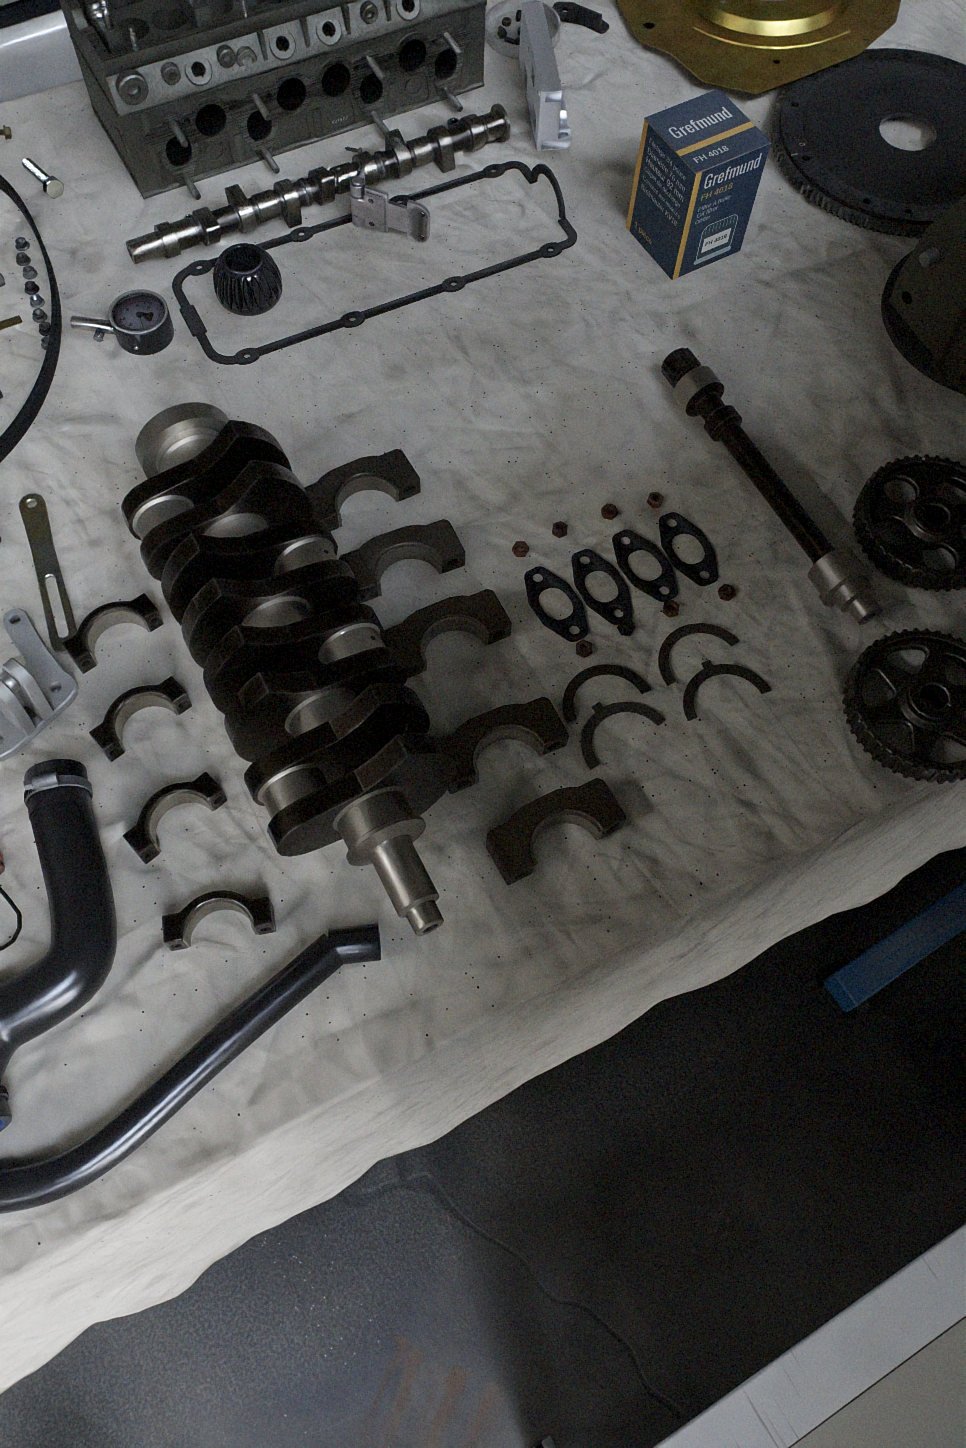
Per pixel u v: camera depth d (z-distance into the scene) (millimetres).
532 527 1004
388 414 1057
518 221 1171
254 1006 790
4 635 946
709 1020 1590
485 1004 818
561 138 1209
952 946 1643
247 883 856
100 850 837
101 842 868
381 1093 847
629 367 1087
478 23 1197
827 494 1026
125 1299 1037
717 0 1295
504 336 1102
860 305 1128
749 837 879
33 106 1230
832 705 932
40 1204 743
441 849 871
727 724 922
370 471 1000
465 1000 820
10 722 899
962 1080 1561
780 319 1118
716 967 1242
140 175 1153
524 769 901
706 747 913
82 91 1242
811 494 1025
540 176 1200
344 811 795
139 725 912
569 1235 1467
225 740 908
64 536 990
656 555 991
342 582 885
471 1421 1376
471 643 951
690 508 1016
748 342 1104
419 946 837
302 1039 806
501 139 1217
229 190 1120
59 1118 781
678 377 1051
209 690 843
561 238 1161
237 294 1084
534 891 858
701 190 1050
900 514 995
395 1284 1438
